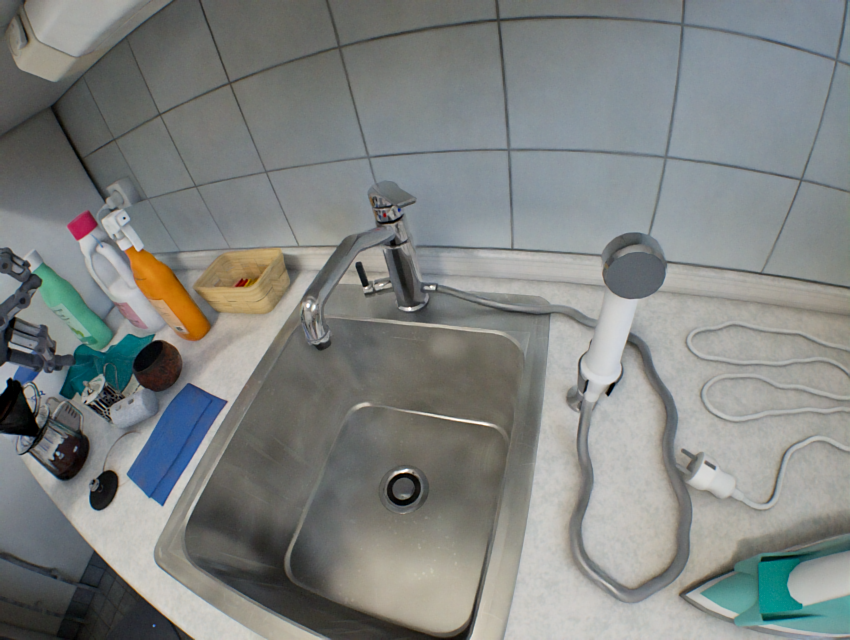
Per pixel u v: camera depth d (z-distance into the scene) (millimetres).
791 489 261
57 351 622
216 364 543
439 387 623
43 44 143
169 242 765
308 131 472
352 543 543
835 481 244
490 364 540
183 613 283
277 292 615
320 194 555
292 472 563
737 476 291
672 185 384
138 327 637
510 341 482
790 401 324
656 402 373
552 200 458
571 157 405
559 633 242
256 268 665
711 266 442
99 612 942
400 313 544
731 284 431
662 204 407
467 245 556
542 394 409
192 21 358
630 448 345
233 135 502
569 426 378
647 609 237
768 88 252
